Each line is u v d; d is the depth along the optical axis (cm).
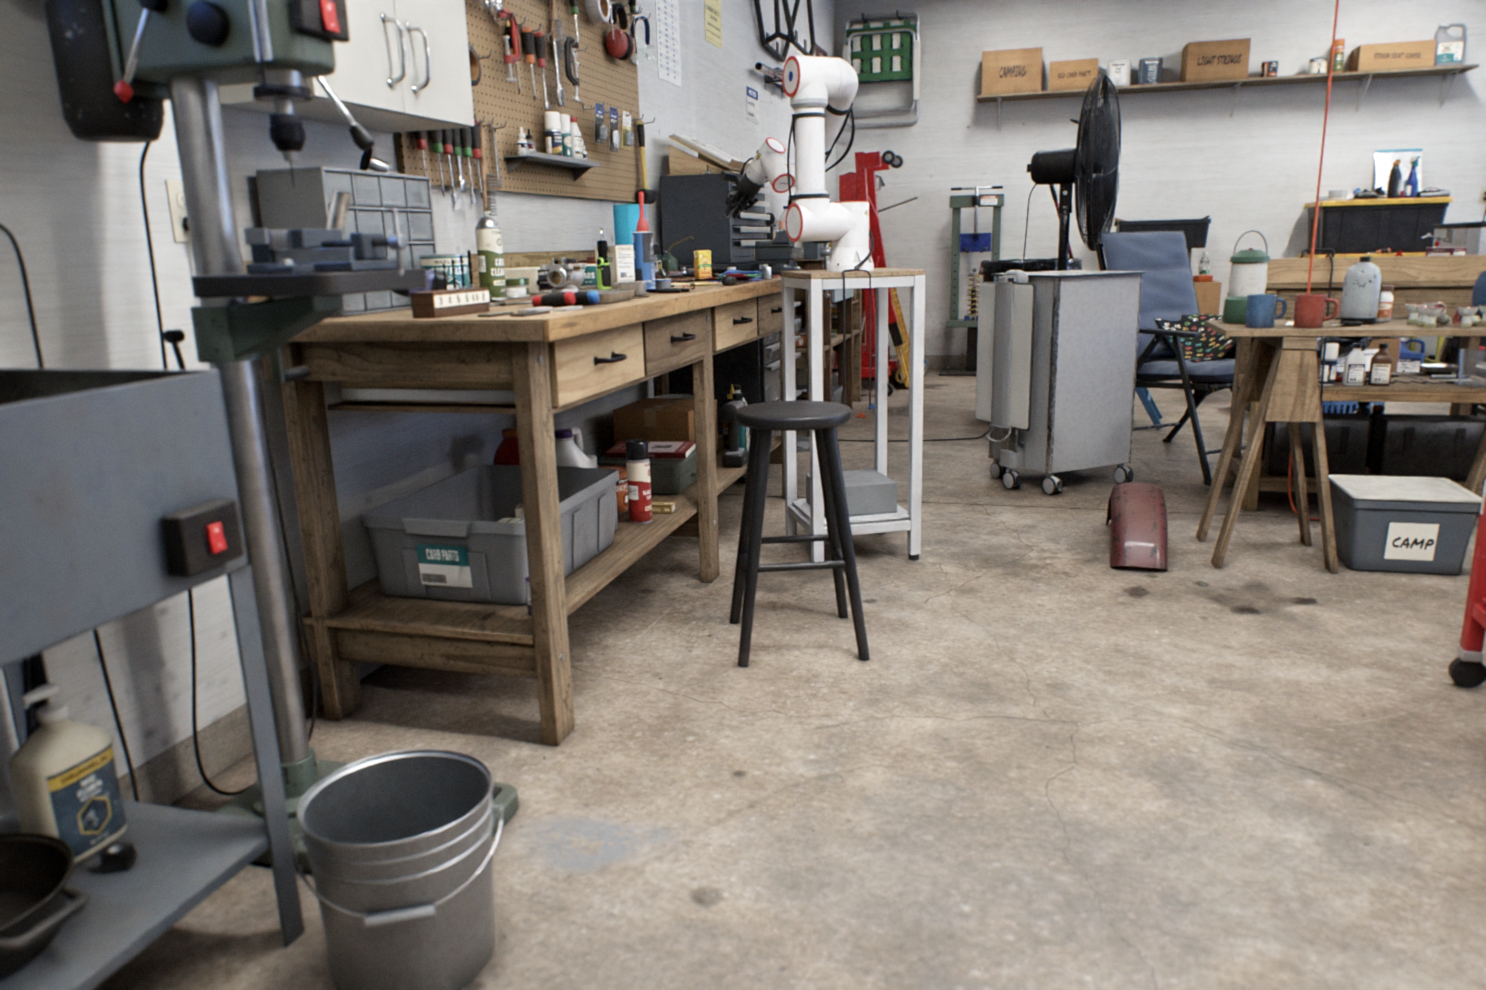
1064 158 499.4
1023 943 153.8
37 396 149.1
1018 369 412.1
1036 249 796.7
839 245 324.6
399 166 262.1
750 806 193.5
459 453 296.7
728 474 359.6
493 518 289.8
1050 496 417.5
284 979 150.5
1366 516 310.4
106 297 181.6
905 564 335.3
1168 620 280.4
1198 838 179.1
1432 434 367.9
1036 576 319.8
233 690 214.9
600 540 268.3
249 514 176.3
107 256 181.5
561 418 360.4
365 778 158.6
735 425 368.8
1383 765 201.6
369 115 225.0
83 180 176.2
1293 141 732.6
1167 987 143.9
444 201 283.9
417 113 228.5
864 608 296.2
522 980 149.0
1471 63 693.3
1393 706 226.3
